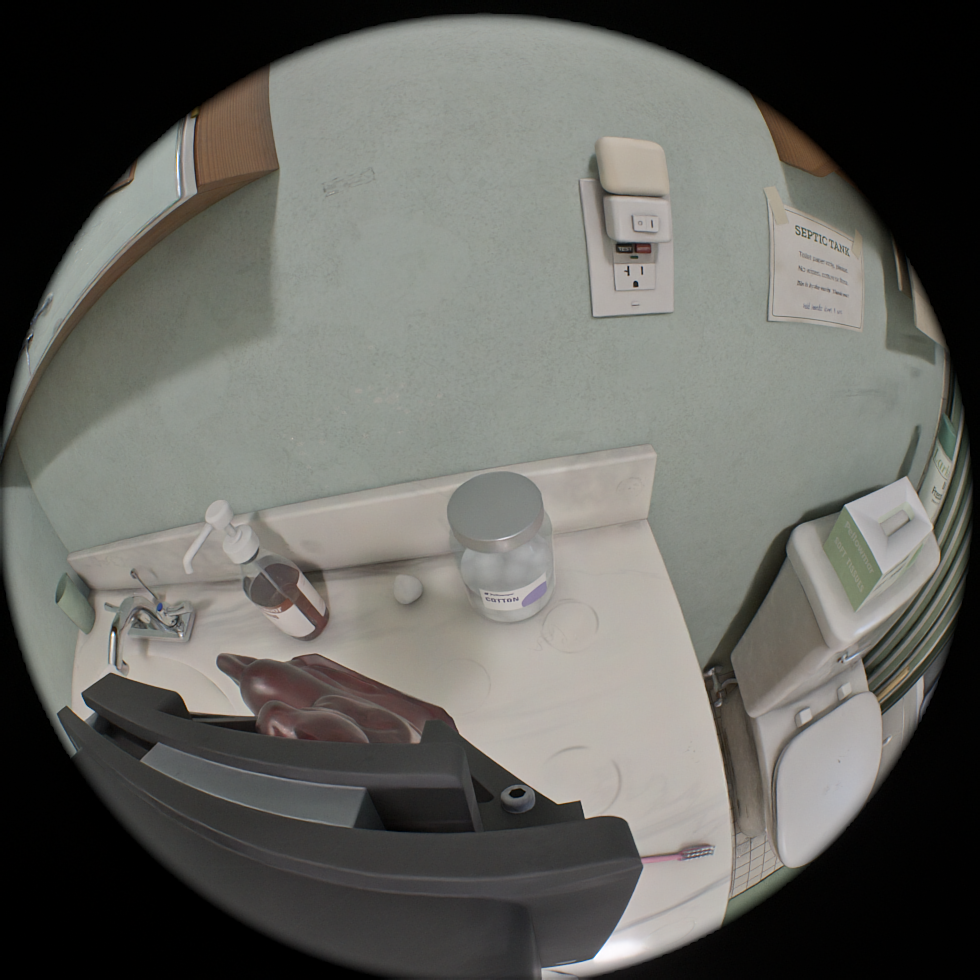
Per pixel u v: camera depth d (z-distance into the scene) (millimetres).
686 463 418
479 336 313
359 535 428
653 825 229
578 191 231
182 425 335
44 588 344
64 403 270
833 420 379
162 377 295
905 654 467
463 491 346
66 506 382
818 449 412
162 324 258
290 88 128
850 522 369
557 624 377
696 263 267
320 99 150
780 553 566
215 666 385
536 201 237
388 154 202
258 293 263
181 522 427
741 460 419
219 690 399
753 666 608
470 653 370
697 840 205
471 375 337
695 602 634
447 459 396
